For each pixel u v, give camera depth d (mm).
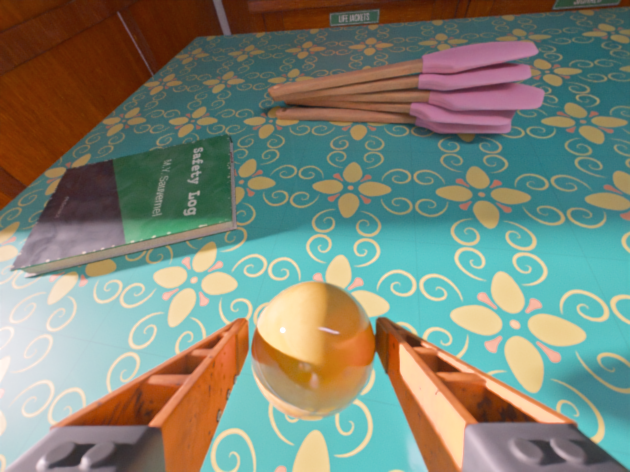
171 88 468
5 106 452
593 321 174
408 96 297
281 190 281
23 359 202
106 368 191
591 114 298
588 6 542
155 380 65
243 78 459
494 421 62
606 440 140
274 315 94
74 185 301
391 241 228
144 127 395
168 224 248
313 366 82
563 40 410
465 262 209
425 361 79
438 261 212
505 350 170
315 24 652
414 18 608
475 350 172
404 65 285
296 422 159
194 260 239
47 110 511
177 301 217
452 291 196
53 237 254
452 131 296
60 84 529
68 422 50
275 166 306
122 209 267
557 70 361
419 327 184
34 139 495
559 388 155
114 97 643
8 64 447
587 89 327
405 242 226
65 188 299
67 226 261
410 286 202
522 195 242
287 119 361
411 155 291
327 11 626
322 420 159
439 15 596
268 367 91
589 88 328
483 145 288
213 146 316
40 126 503
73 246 244
